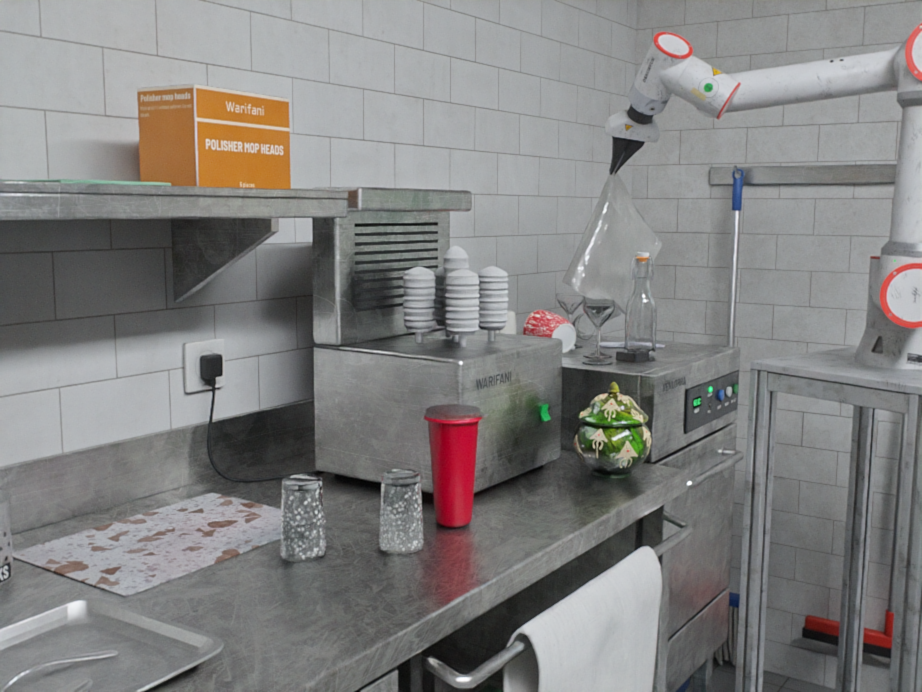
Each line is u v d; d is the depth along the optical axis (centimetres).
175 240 159.6
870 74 188.7
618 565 146.8
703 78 187.5
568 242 272.0
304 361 188.9
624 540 191.8
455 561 131.7
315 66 184.6
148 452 159.5
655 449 187.3
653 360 202.8
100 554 132.7
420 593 120.6
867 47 260.8
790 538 287.3
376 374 161.6
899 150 179.0
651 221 300.4
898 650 179.1
